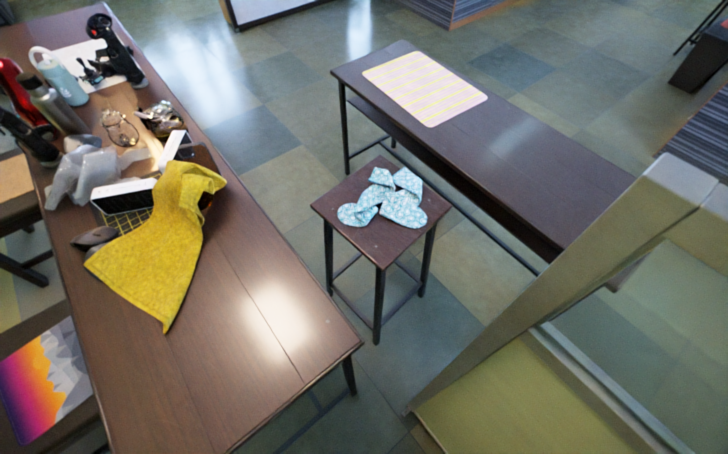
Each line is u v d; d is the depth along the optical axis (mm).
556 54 3162
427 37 3324
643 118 2614
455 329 1636
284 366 698
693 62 2685
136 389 670
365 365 1535
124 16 3510
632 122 2584
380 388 1480
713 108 1973
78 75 1310
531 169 1247
